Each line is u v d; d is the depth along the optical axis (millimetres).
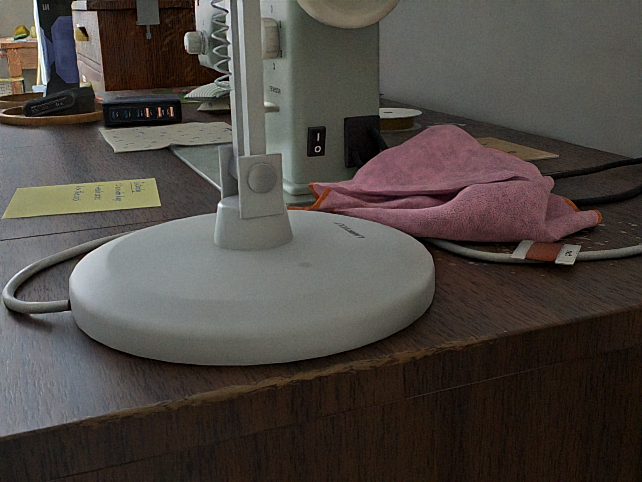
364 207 524
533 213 491
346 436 380
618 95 802
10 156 837
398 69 1236
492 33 990
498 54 984
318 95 627
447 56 1097
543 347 387
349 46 626
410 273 397
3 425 303
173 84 1537
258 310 351
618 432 455
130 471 341
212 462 355
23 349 369
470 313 399
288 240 422
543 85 911
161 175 730
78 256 503
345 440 381
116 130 980
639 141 784
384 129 939
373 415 383
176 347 345
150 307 358
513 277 449
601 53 817
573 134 874
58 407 316
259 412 334
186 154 819
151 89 1440
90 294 381
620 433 455
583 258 469
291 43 612
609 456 457
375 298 367
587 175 693
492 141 850
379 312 362
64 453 305
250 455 362
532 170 621
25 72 4490
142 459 319
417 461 402
